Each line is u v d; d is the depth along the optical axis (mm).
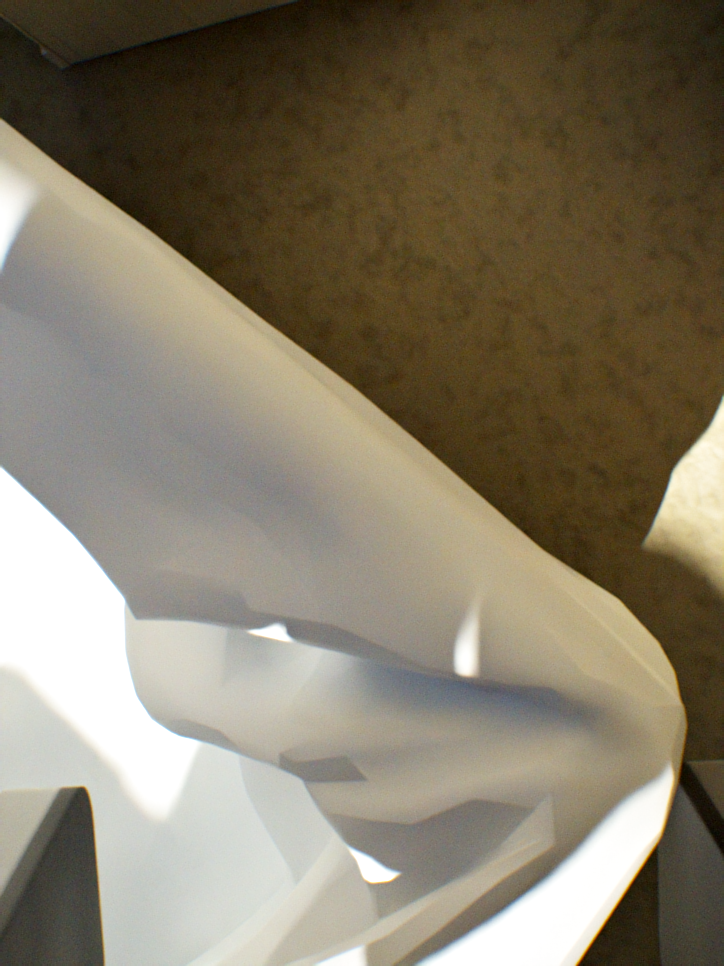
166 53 250
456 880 89
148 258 98
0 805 111
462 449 234
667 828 115
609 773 86
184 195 248
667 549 225
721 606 222
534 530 230
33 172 100
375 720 94
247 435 92
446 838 90
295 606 92
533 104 233
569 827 85
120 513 100
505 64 234
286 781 149
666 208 227
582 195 230
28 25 235
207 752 230
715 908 99
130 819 233
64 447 101
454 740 90
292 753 96
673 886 114
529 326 232
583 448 229
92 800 235
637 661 91
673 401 225
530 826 86
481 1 235
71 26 238
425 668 89
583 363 229
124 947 230
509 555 91
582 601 105
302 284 242
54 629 237
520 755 88
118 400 96
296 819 155
